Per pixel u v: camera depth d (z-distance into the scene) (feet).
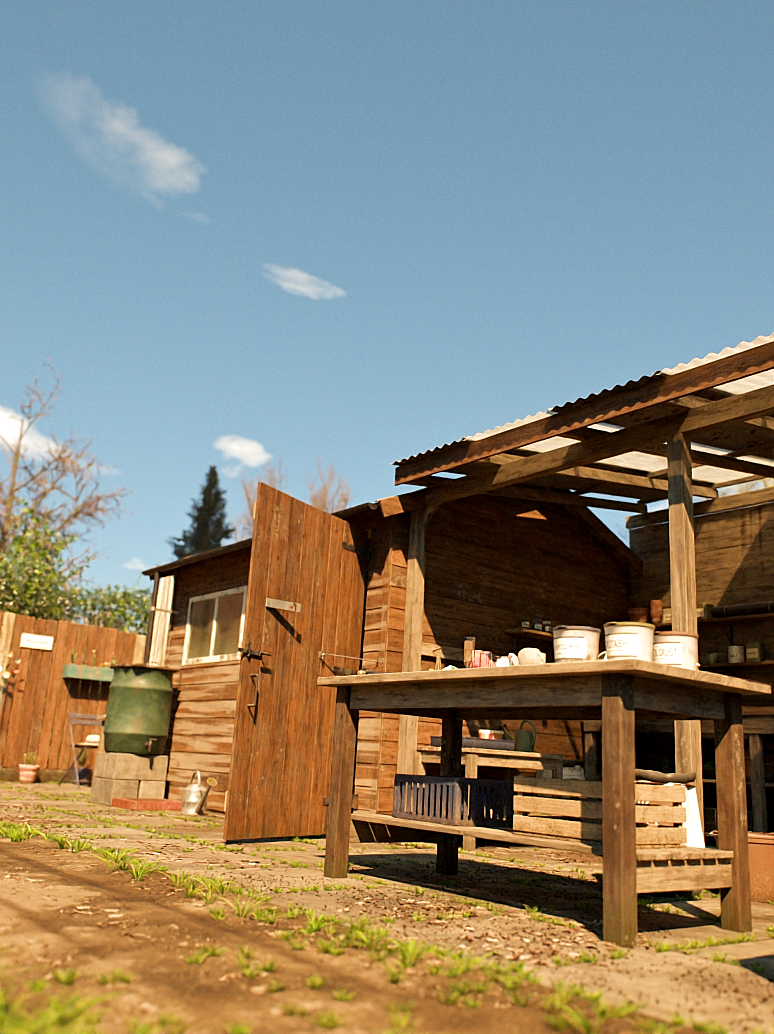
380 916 8.832
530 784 9.934
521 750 18.573
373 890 10.626
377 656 18.440
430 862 13.951
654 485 20.528
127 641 36.521
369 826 12.009
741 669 20.798
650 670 8.530
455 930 8.339
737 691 9.764
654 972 7.054
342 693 12.101
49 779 33.684
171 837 15.346
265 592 16.281
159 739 23.775
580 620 22.332
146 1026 4.856
